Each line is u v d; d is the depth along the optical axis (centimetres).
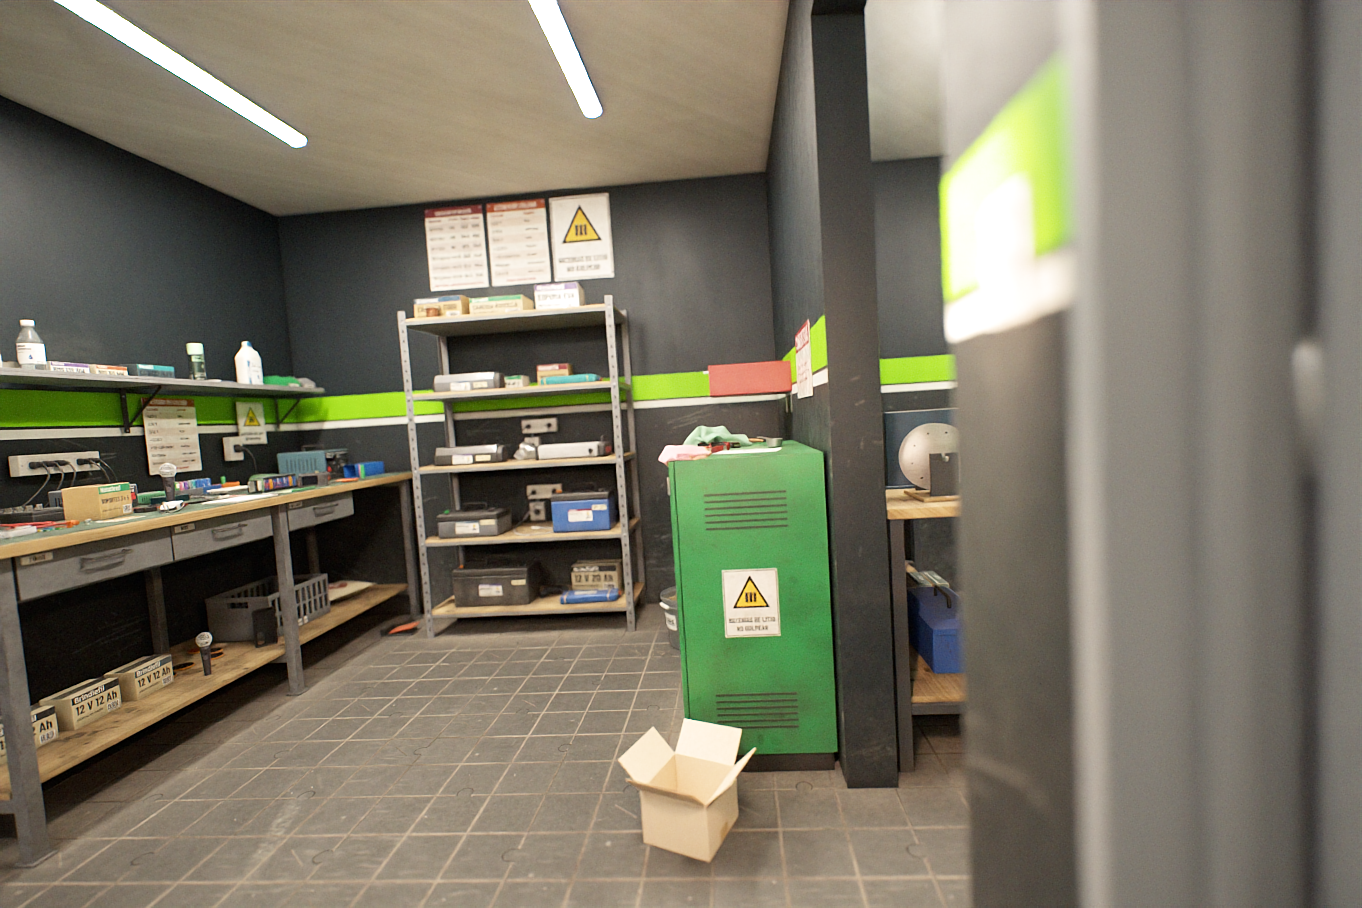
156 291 278.8
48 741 187.8
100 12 178.8
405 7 189.8
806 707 179.8
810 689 179.3
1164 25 42.3
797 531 176.5
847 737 171.4
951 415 210.2
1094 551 45.6
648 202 342.1
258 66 214.8
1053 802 54.2
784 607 178.2
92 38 195.0
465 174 315.7
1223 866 44.7
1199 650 44.9
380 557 366.9
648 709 226.9
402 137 272.4
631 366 348.9
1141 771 45.8
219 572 303.7
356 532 366.9
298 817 174.9
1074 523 48.2
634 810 168.6
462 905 138.6
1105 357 44.0
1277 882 45.7
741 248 340.2
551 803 174.0
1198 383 43.7
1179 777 45.7
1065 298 47.6
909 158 330.9
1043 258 50.5
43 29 189.5
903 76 247.8
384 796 182.7
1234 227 41.8
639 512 348.5
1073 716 50.0
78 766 211.4
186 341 292.8
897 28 215.9
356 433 362.8
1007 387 58.5
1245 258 41.8
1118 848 46.3
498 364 354.1
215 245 312.8
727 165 325.1
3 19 184.1
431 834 164.0
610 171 323.4
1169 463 44.2
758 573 178.0
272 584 311.8
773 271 322.3
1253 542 44.2
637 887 140.7
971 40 62.1
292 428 359.9
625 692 242.4
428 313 311.3
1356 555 40.8
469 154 293.2
